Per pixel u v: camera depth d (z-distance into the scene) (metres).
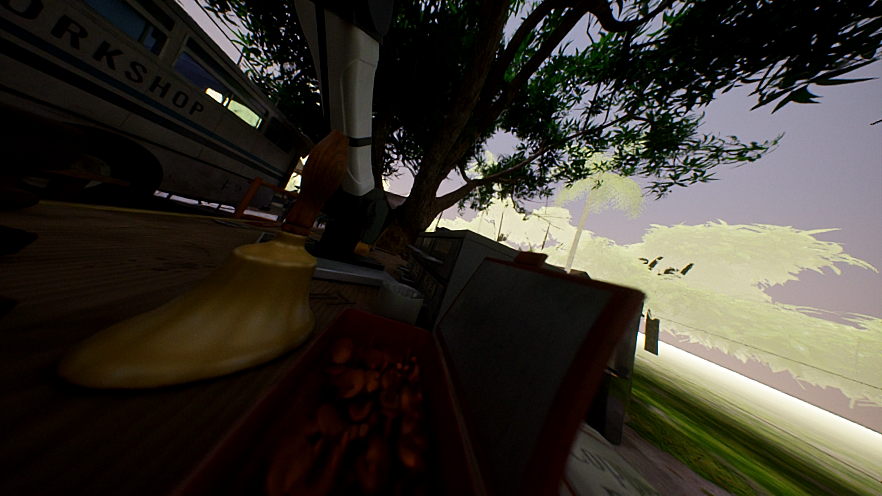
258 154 4.308
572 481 0.113
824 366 10.420
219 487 0.073
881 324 11.244
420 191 2.927
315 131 7.091
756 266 13.750
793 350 10.857
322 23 0.201
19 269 0.166
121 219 0.299
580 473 0.116
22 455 0.084
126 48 2.618
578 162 7.090
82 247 0.208
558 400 0.065
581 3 3.115
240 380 0.111
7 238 0.170
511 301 0.107
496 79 3.598
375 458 0.079
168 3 2.770
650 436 2.338
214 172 3.696
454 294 0.215
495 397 0.081
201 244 0.279
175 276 0.190
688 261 14.957
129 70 2.665
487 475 0.070
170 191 3.556
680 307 12.241
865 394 12.487
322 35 0.205
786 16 3.710
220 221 0.417
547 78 6.076
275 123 5.256
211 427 0.092
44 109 2.396
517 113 6.526
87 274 0.172
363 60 0.234
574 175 6.640
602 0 3.751
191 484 0.055
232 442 0.064
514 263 0.130
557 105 6.940
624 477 0.128
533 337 0.083
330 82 0.240
